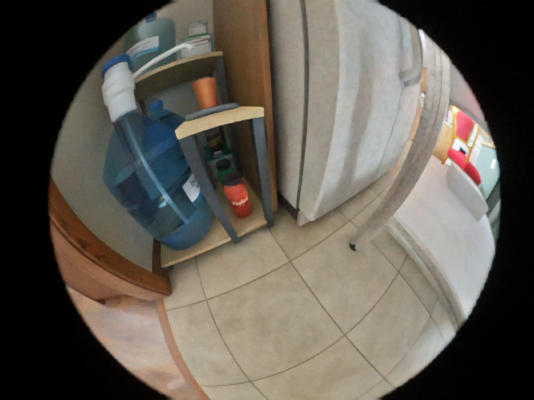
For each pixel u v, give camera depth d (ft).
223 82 1.047
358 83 0.424
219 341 0.660
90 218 0.295
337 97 0.462
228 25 0.472
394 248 1.190
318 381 0.302
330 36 0.230
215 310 0.896
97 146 0.371
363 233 1.073
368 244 1.306
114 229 0.564
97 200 0.406
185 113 1.826
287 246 1.402
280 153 1.192
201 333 0.689
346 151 0.757
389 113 0.737
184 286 1.033
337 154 0.728
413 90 0.691
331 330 0.719
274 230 1.561
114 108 0.279
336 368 0.387
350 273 1.103
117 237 0.575
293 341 0.689
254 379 0.366
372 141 0.864
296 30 0.299
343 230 1.490
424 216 0.632
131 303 0.652
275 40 0.451
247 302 0.980
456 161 1.243
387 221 0.788
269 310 0.924
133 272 0.576
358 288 0.970
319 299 0.964
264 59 0.551
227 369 0.427
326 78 0.431
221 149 1.815
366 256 1.204
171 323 0.682
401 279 0.887
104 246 0.365
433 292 0.541
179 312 0.805
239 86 1.041
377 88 0.489
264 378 0.382
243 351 0.609
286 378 0.378
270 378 0.383
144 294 0.670
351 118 0.579
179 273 1.135
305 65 0.475
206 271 1.190
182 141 0.557
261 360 0.545
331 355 0.519
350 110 0.535
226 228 1.190
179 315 0.780
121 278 0.427
